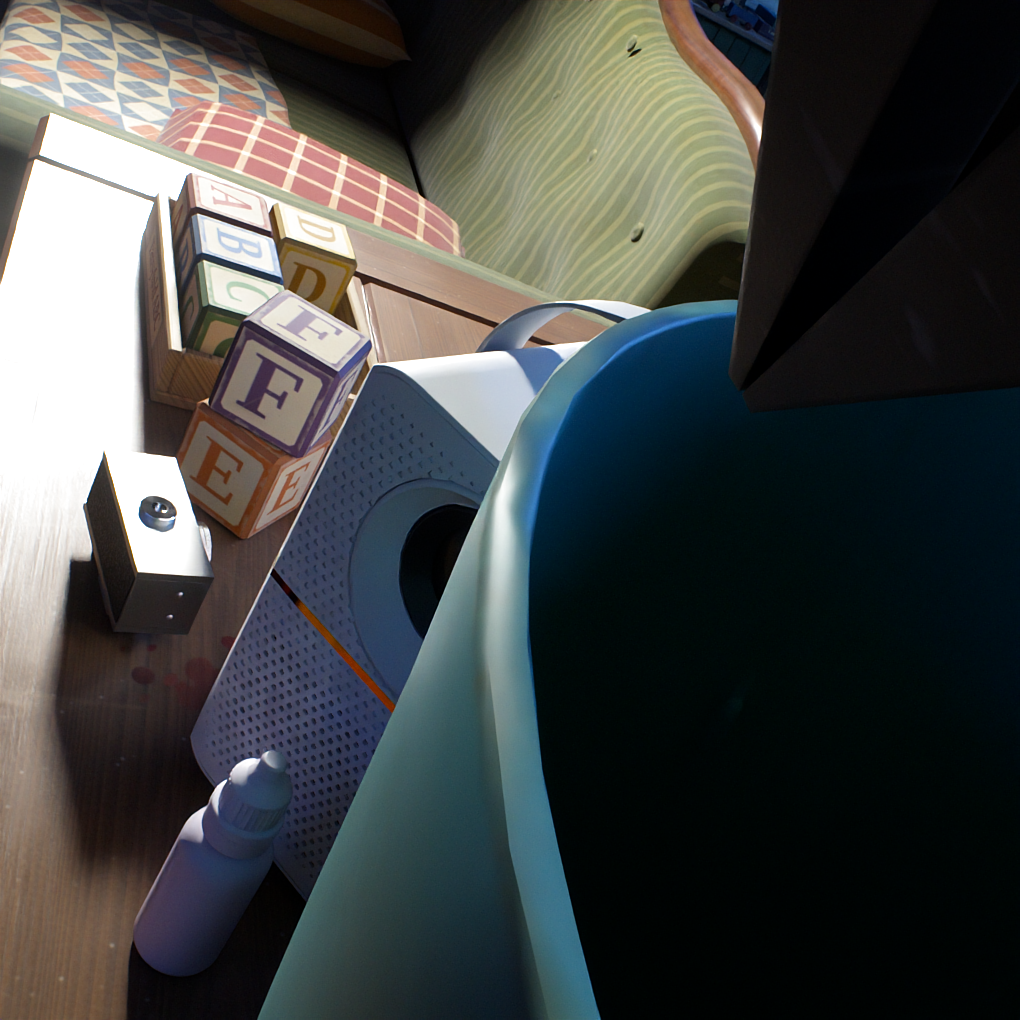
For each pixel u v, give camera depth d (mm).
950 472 258
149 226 618
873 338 68
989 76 63
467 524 308
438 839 93
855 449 246
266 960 343
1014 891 310
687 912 317
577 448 168
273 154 1279
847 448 244
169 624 409
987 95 64
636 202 1312
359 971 106
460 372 312
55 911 324
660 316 174
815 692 288
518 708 92
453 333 730
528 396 320
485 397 308
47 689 379
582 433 164
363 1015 102
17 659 383
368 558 318
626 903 309
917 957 322
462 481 292
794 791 304
